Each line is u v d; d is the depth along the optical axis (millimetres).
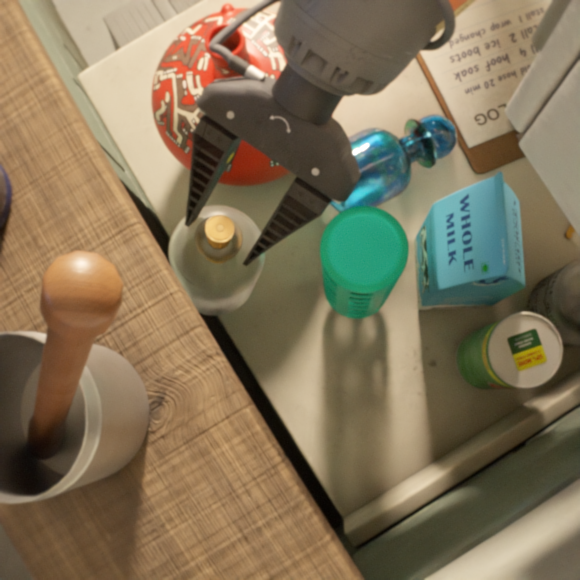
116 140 832
